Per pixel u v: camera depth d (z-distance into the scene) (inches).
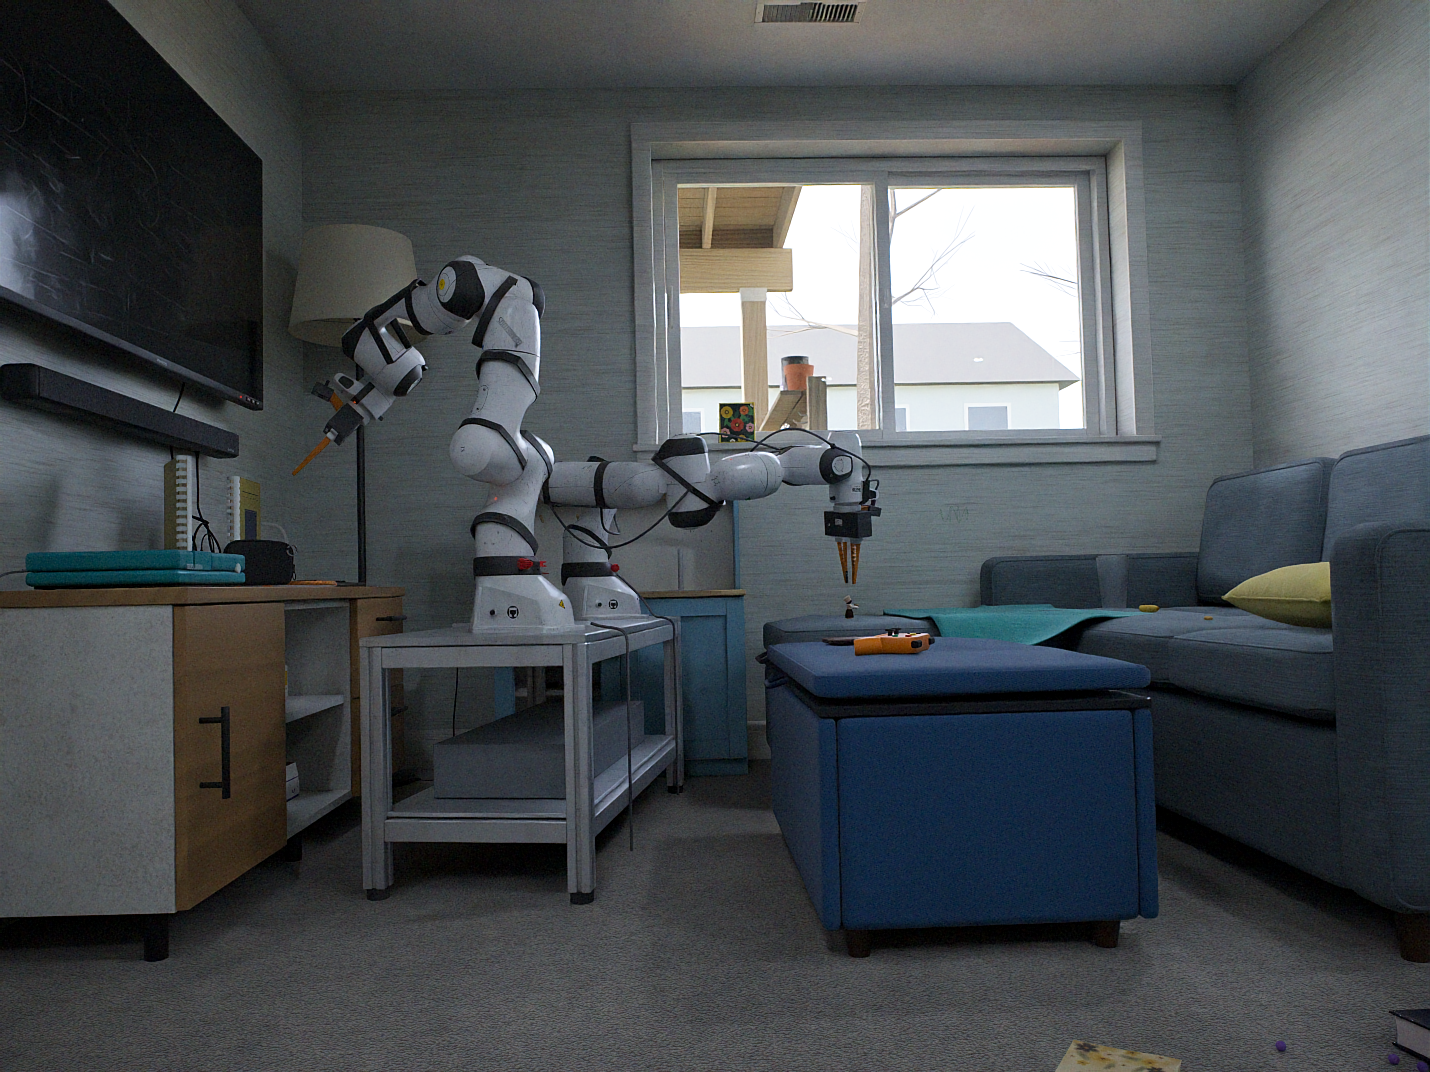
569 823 72.51
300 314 117.00
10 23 67.69
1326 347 119.06
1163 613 92.53
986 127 134.74
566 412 132.26
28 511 74.47
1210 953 59.95
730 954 61.92
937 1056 47.91
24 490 74.06
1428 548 56.50
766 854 84.71
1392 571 56.52
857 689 59.49
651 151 136.49
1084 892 59.64
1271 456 130.68
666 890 75.32
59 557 64.40
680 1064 47.75
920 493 133.32
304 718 95.40
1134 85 136.24
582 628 79.95
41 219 70.85
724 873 79.41
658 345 138.11
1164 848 83.32
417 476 131.37
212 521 104.55
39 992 57.94
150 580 64.74
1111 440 133.16
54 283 72.26
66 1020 54.01
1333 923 64.39
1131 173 135.18
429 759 129.56
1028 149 138.48
